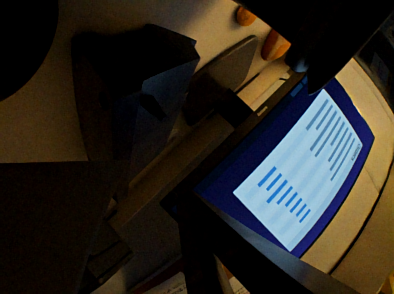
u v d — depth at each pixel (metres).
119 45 0.123
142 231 0.504
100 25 0.092
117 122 0.086
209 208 0.054
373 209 0.464
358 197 0.481
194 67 0.119
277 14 0.056
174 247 0.493
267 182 0.295
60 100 0.115
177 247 0.492
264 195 0.292
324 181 0.295
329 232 0.470
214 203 0.290
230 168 0.297
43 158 0.138
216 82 0.322
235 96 0.404
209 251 0.052
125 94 0.074
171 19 0.137
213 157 0.300
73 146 0.172
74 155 0.184
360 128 0.309
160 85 0.097
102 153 0.129
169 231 0.502
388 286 0.186
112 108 0.074
